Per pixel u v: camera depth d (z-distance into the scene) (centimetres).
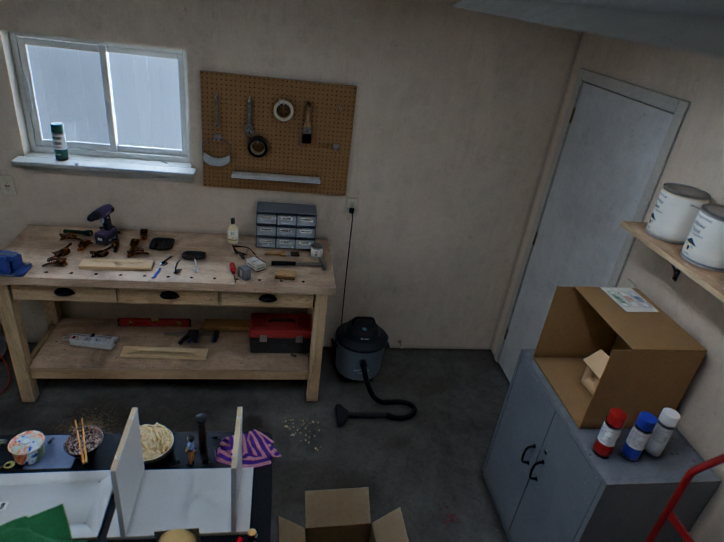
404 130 316.9
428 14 287.1
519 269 368.1
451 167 332.6
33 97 289.4
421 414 338.5
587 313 243.4
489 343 408.2
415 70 300.7
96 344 318.2
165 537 156.5
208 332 344.5
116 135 307.5
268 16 277.3
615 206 266.7
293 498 272.8
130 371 309.8
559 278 316.2
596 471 195.7
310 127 303.7
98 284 272.3
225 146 305.2
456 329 397.1
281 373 325.4
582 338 250.6
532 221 352.2
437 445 316.8
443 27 291.4
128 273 279.5
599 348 255.3
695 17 78.2
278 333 328.5
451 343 403.1
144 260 289.6
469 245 362.4
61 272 272.5
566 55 307.8
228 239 321.7
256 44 283.1
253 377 324.1
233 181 316.0
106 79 289.8
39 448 184.9
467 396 359.2
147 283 275.7
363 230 346.1
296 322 337.6
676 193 198.4
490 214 352.7
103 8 265.8
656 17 84.7
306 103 299.3
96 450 195.3
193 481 186.7
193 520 173.7
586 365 251.6
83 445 194.6
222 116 296.8
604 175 276.6
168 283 277.3
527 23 296.2
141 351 319.3
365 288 368.4
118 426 300.4
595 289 234.4
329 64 293.0
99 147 306.9
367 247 352.7
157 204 319.2
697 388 211.1
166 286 278.0
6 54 271.7
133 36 273.6
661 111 237.2
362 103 305.8
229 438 202.3
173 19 272.2
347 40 288.1
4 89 277.8
